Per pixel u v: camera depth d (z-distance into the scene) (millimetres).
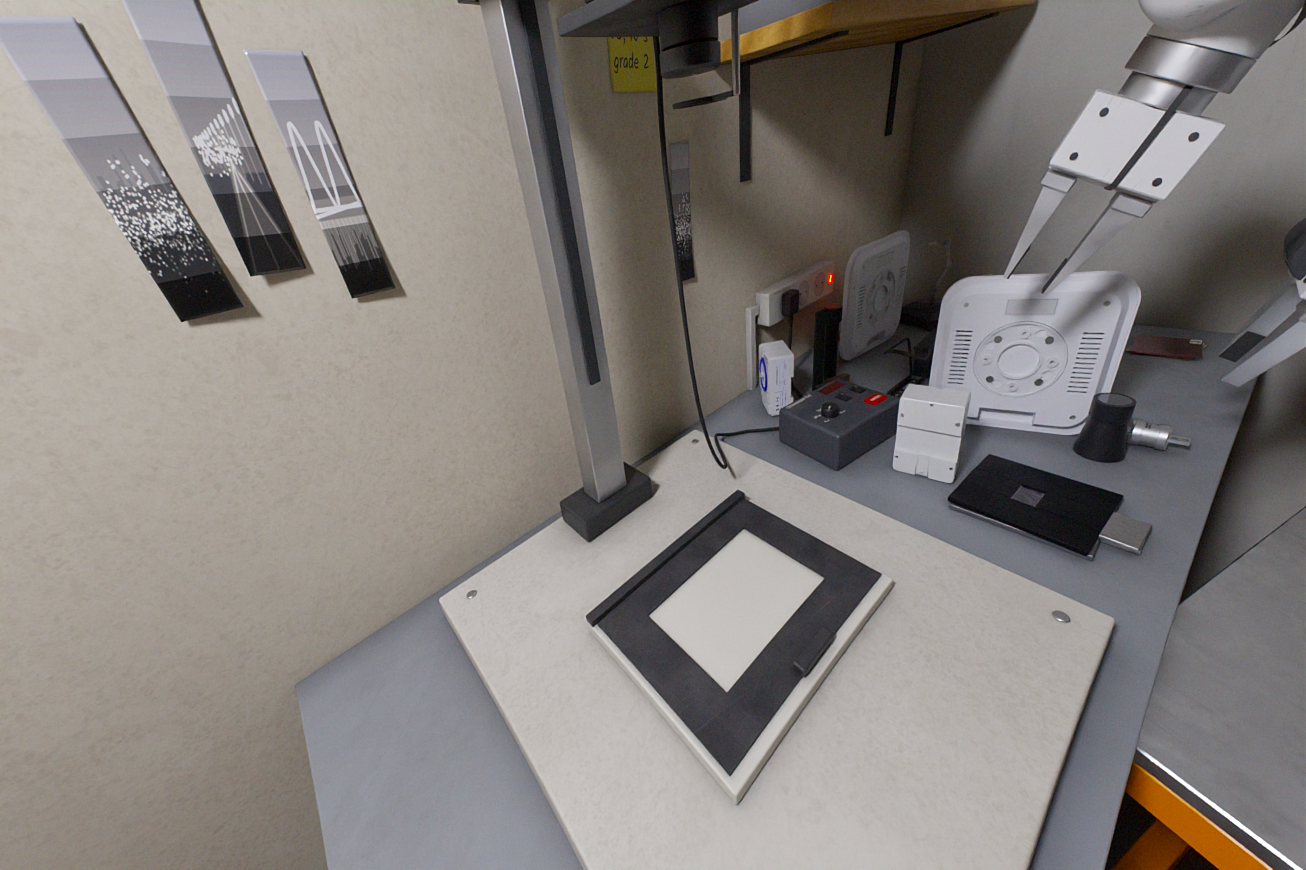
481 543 670
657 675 453
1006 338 720
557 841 399
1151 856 873
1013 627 475
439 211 542
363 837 427
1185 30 447
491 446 645
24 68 368
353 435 538
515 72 459
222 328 455
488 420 633
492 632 542
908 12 707
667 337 816
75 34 377
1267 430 971
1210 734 474
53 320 400
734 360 956
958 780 381
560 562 616
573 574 596
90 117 388
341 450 534
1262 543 634
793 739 412
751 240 903
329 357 508
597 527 640
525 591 585
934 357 780
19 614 426
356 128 483
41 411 407
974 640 468
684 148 745
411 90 504
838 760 397
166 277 427
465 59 529
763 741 400
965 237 1187
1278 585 588
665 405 852
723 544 580
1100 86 971
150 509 456
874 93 1053
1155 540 574
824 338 886
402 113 503
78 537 435
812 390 921
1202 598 581
